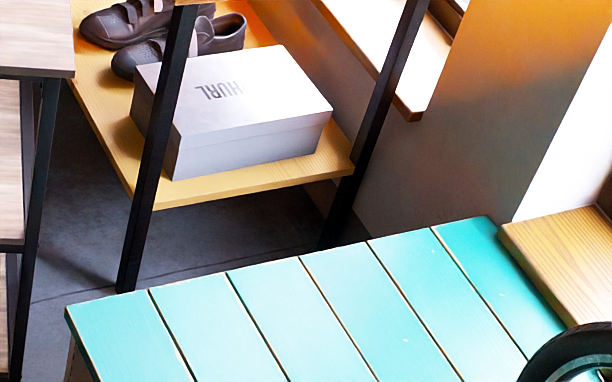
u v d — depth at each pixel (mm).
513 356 1865
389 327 1845
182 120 2146
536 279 1987
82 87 2332
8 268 2101
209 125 2155
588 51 1836
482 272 1991
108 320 1713
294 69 2348
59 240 2374
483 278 1981
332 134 2422
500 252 2041
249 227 2541
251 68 2315
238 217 2555
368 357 1788
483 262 2010
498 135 2061
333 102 2514
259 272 1861
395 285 1924
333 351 1778
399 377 1774
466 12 2082
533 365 1562
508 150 2044
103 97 2326
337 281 1891
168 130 2025
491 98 2061
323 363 1756
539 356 1554
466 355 1841
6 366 1947
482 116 2090
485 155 2101
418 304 1898
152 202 2139
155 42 2401
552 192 2063
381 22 2427
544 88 1938
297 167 2318
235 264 2450
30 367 2126
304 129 2289
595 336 1474
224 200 2584
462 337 1868
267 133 2232
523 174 2019
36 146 1610
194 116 2163
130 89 2365
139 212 2141
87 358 1663
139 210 2137
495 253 2035
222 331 1753
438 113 2201
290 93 2287
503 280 1990
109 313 1723
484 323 1903
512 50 1992
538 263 1997
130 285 2282
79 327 1690
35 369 2126
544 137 1958
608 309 1955
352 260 1935
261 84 2285
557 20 1885
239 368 1709
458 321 1892
